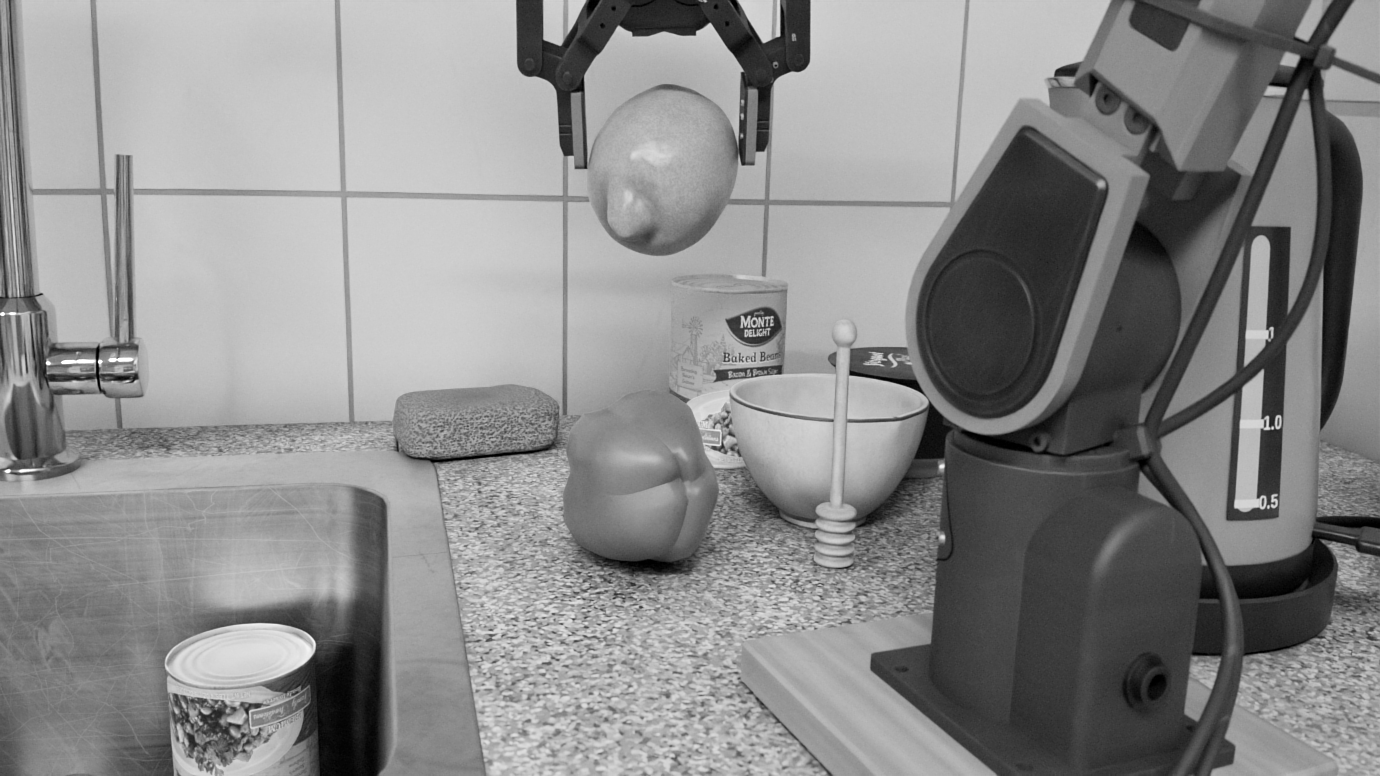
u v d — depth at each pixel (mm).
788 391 699
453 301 831
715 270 873
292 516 686
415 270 820
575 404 869
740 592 555
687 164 579
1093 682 360
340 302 813
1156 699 363
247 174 781
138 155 762
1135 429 384
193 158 771
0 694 660
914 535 640
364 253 810
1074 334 346
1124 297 368
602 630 509
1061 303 346
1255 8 319
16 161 650
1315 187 504
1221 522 504
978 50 888
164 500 667
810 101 864
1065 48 905
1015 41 893
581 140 594
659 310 869
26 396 669
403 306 824
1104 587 353
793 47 574
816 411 703
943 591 409
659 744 419
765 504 683
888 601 551
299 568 691
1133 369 383
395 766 396
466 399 762
